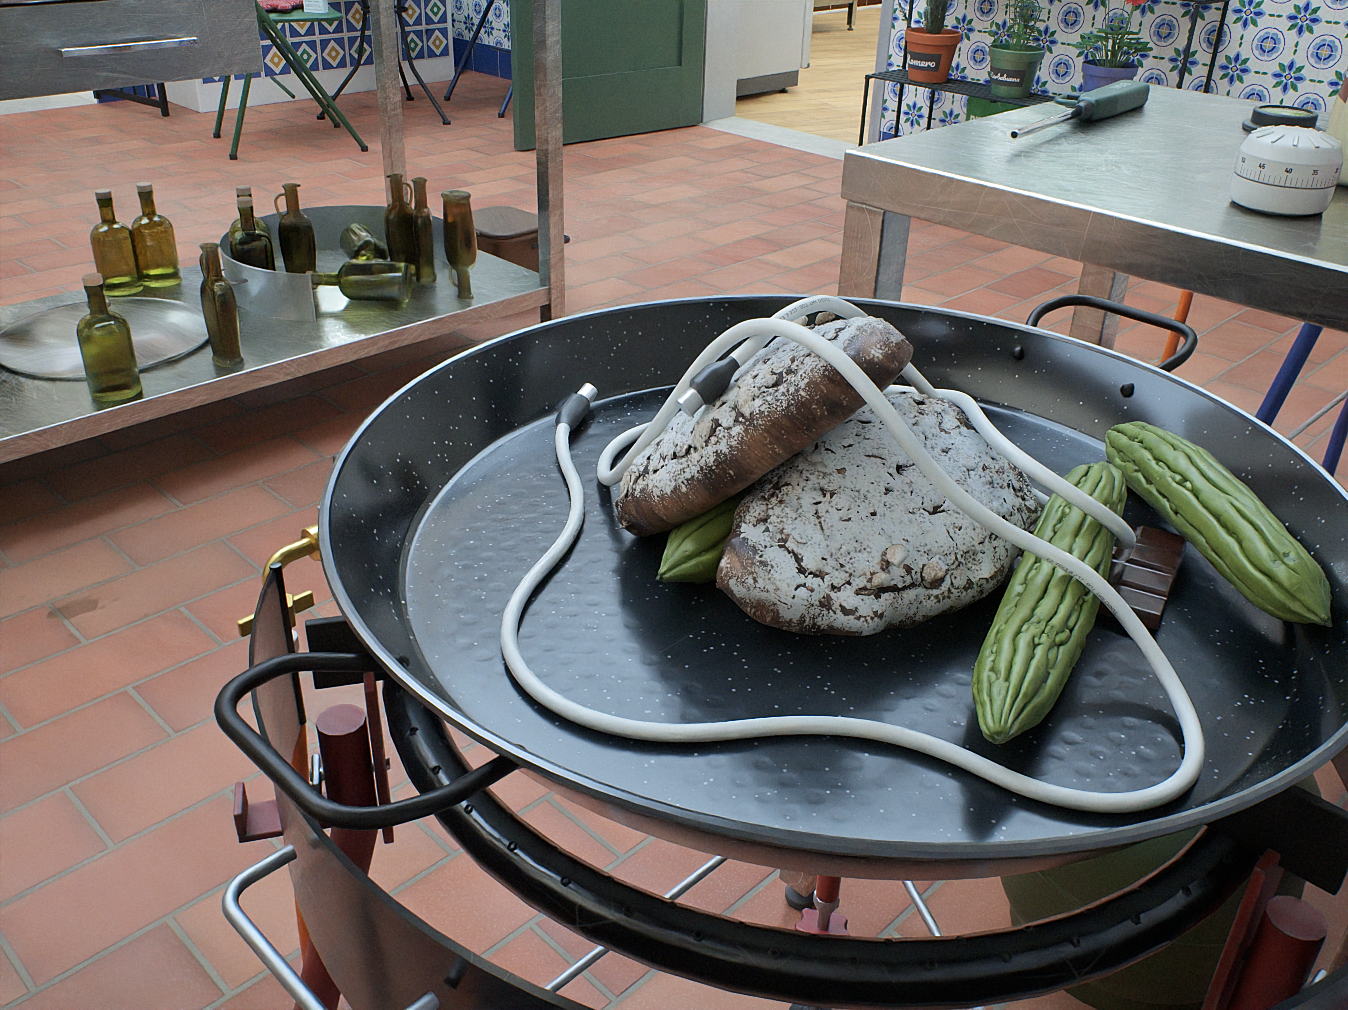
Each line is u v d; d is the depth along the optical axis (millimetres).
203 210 3649
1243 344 2939
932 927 876
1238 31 3360
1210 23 3404
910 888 907
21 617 1797
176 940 1293
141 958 1272
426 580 540
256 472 2214
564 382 695
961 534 509
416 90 5351
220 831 1433
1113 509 530
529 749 446
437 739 500
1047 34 3748
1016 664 441
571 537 564
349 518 524
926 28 3662
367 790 556
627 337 719
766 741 453
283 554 727
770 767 441
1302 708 464
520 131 4372
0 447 1868
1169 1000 1195
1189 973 1166
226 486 2165
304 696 1657
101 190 2357
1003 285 3270
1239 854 460
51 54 1713
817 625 494
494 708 465
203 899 1343
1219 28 3356
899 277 1010
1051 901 1212
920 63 3652
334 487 525
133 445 2292
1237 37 3366
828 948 414
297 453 2285
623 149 4501
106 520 2049
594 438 665
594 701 470
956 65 4000
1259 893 449
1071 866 1175
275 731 550
